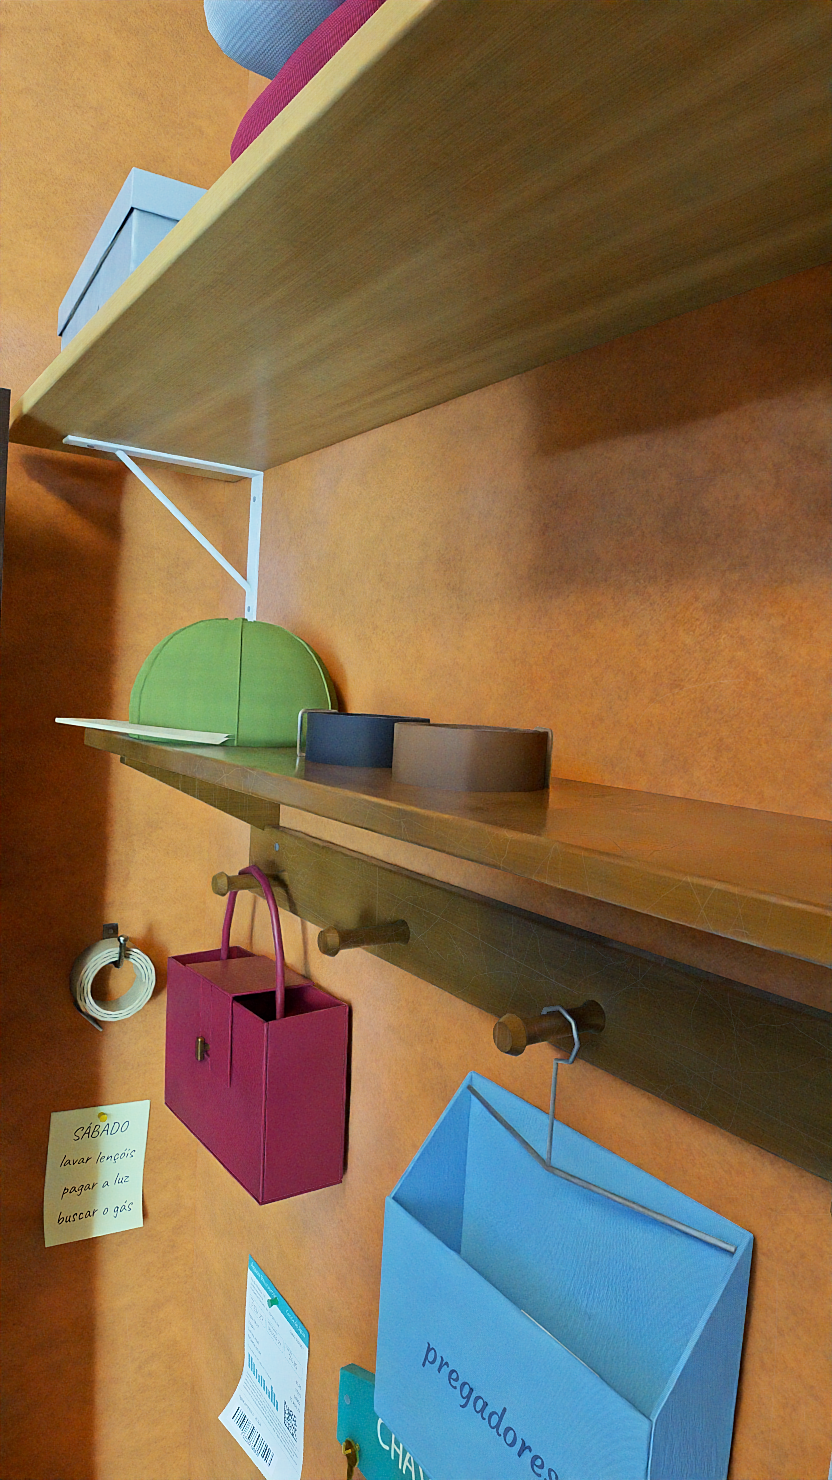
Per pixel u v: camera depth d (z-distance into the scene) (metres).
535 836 0.365
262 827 0.984
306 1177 0.830
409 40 0.328
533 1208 0.632
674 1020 0.531
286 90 0.424
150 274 0.548
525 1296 0.636
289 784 0.537
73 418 0.860
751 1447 0.500
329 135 0.390
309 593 0.948
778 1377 0.488
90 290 0.822
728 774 0.526
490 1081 0.676
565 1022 0.561
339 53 0.360
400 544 0.810
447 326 0.596
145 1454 1.168
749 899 0.281
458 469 0.742
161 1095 1.148
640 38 0.319
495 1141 0.667
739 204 0.425
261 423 0.848
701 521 0.544
